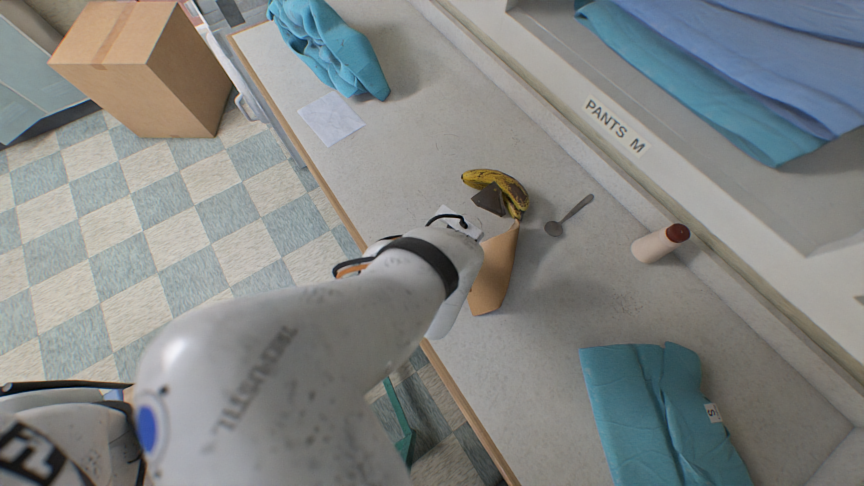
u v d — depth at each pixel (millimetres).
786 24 260
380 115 848
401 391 1402
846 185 263
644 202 677
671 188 300
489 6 371
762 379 586
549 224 710
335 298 177
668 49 307
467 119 839
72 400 769
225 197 1804
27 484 111
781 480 526
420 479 1275
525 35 349
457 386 588
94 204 1797
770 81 245
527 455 544
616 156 698
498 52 836
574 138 747
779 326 574
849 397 537
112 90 1639
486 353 610
